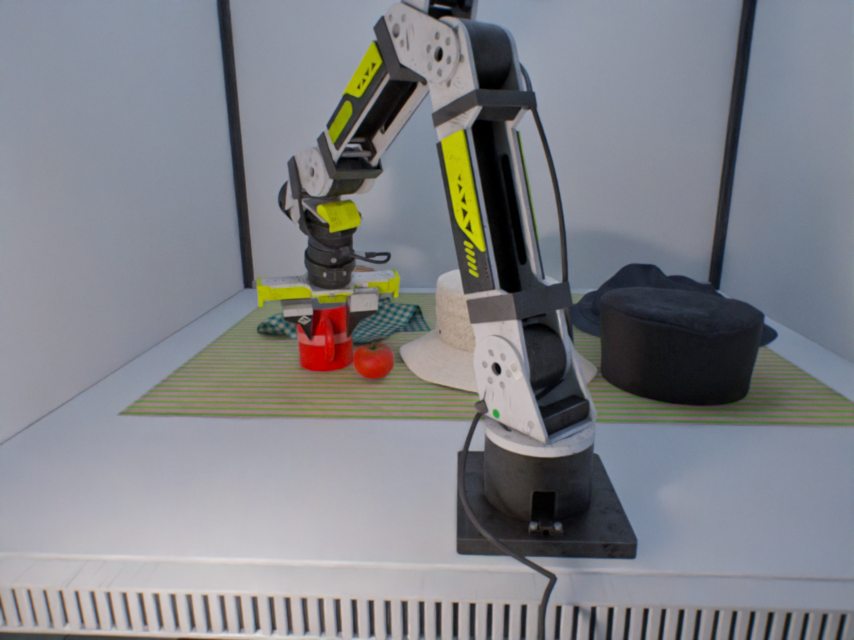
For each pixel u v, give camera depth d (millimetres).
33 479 581
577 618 431
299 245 1373
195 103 1126
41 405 715
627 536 465
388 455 622
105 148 841
